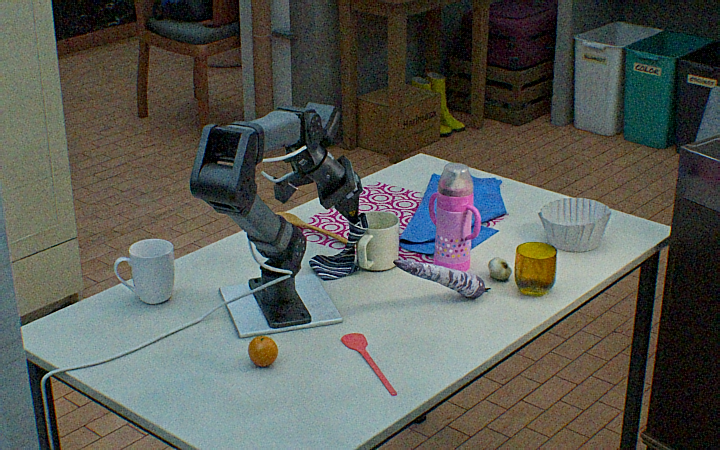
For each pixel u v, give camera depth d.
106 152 5.002
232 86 5.862
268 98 4.982
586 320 3.620
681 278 2.327
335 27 4.870
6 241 1.532
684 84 4.817
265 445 1.726
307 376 1.905
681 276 2.326
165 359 1.955
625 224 2.460
